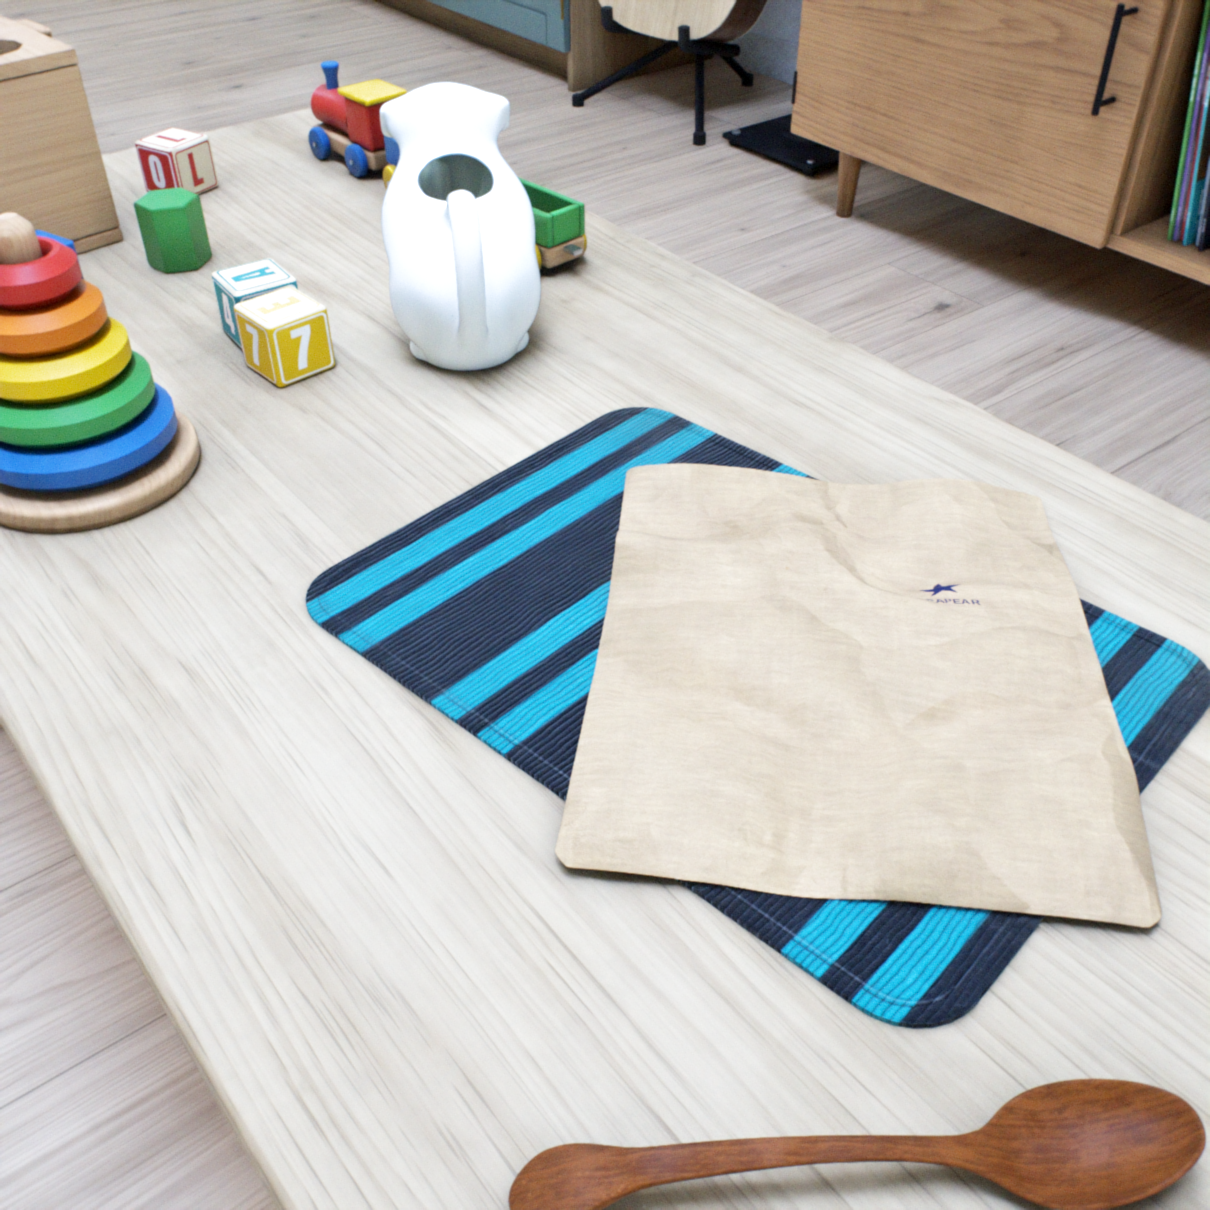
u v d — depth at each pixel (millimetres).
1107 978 413
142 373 621
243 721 507
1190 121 1570
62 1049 904
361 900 438
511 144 2379
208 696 519
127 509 612
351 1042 395
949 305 1842
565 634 545
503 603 562
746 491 619
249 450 667
